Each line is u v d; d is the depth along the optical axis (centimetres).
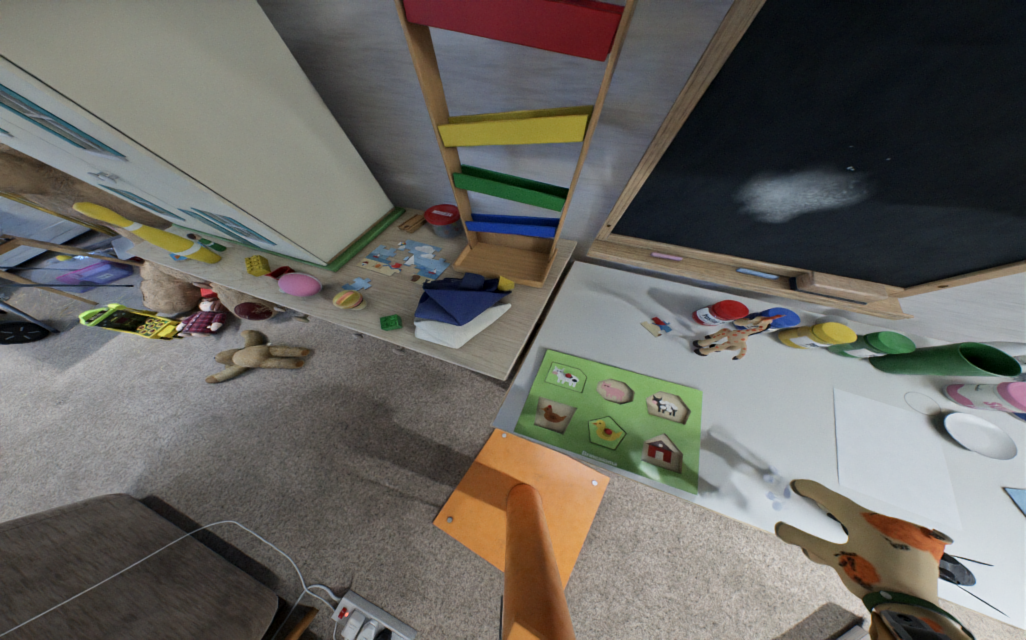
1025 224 25.7
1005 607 27.4
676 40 21.8
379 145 45.3
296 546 82.4
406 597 75.1
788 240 36.2
